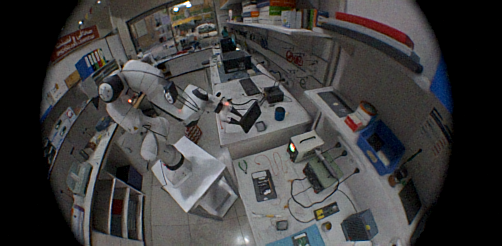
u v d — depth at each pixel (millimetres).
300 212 605
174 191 675
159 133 539
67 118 513
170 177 672
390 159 296
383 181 256
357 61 440
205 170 782
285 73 1233
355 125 406
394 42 135
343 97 587
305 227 535
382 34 159
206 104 579
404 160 264
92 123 1040
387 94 332
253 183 768
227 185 1373
